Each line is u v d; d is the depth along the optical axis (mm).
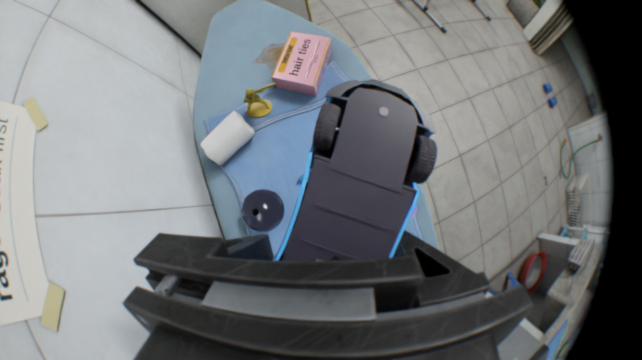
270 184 376
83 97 198
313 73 321
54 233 126
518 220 729
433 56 976
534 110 651
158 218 283
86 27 199
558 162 524
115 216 212
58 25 139
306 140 362
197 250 61
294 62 332
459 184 923
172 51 490
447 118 956
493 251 797
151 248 65
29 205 104
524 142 721
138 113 308
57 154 151
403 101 73
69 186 160
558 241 359
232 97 411
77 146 181
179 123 427
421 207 300
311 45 325
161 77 407
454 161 939
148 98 345
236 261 54
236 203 395
